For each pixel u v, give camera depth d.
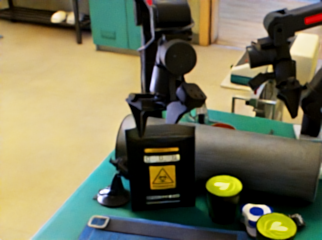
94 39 3.617
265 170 1.106
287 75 1.255
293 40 1.990
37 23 4.192
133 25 3.465
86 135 2.646
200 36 3.852
